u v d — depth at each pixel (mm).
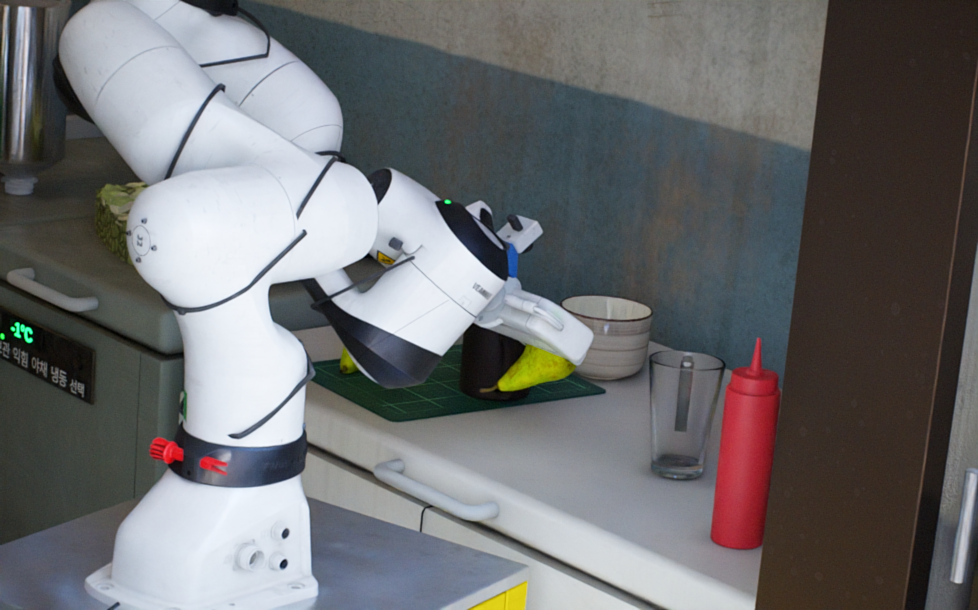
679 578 2337
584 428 2729
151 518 2223
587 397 2843
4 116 3371
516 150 3350
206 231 2135
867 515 1972
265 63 2452
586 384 2883
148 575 2204
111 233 3174
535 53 3301
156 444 2250
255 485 2235
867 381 1956
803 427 2012
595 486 2543
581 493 2518
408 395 2781
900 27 1890
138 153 2259
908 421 1929
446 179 3465
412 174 3518
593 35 3215
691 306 3141
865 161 1932
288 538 2253
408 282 2392
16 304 3180
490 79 3373
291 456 2258
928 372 1909
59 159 3429
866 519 1973
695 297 3134
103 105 2283
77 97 2364
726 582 2308
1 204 3378
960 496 1971
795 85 2969
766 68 3000
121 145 2276
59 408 3130
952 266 1881
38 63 3358
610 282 3245
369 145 3582
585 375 2922
